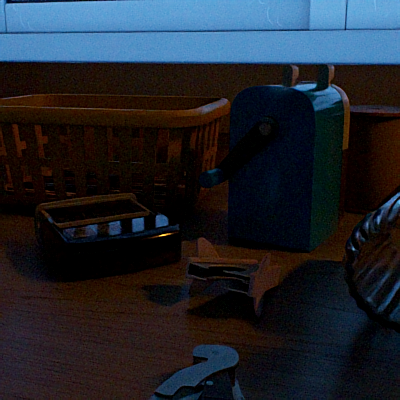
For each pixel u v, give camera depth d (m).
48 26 0.754
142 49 0.670
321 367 0.251
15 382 0.239
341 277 0.352
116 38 0.677
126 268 0.353
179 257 0.374
